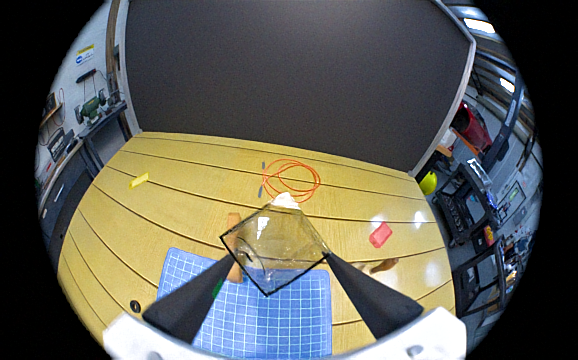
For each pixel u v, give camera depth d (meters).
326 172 0.615
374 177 0.649
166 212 0.364
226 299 0.245
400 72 0.381
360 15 0.259
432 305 0.206
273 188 0.505
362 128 0.595
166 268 0.250
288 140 0.681
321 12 0.280
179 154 0.557
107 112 0.521
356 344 0.175
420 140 0.575
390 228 0.452
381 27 0.272
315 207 0.482
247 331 0.197
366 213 0.490
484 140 1.285
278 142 0.693
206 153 0.587
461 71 0.230
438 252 0.369
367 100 0.502
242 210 0.432
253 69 0.458
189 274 0.263
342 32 0.327
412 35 0.245
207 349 0.131
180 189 0.436
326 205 0.494
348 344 0.179
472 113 1.167
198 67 0.434
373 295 0.055
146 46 0.283
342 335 0.202
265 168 0.576
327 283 0.309
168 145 0.590
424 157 0.629
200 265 0.289
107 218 0.250
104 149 0.748
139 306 0.132
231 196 0.460
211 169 0.527
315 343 0.187
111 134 0.819
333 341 0.190
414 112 0.484
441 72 0.299
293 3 0.262
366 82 0.450
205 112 0.590
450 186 2.190
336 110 0.555
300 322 0.230
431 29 0.176
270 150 0.663
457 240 0.923
